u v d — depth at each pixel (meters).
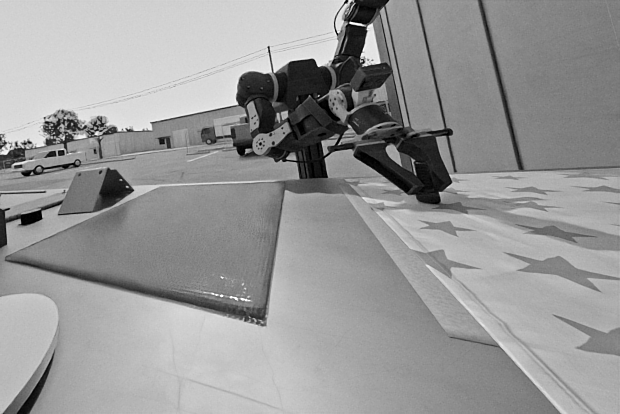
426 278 0.166
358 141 0.357
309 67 0.672
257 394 0.108
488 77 0.656
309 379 0.111
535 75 0.538
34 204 0.622
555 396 0.092
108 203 0.554
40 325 0.155
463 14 0.713
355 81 0.376
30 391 0.117
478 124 0.730
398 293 0.156
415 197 0.317
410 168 1.230
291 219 0.305
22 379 0.118
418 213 0.268
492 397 0.095
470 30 0.697
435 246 0.201
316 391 0.106
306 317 0.147
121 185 0.647
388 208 0.294
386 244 0.216
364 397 0.101
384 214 0.278
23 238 0.384
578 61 0.455
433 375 0.106
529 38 0.537
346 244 0.226
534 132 0.563
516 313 0.129
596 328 0.115
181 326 0.154
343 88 0.443
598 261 0.158
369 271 0.182
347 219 0.281
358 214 0.291
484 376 0.103
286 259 0.215
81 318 0.176
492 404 0.093
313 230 0.265
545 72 0.516
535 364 0.104
